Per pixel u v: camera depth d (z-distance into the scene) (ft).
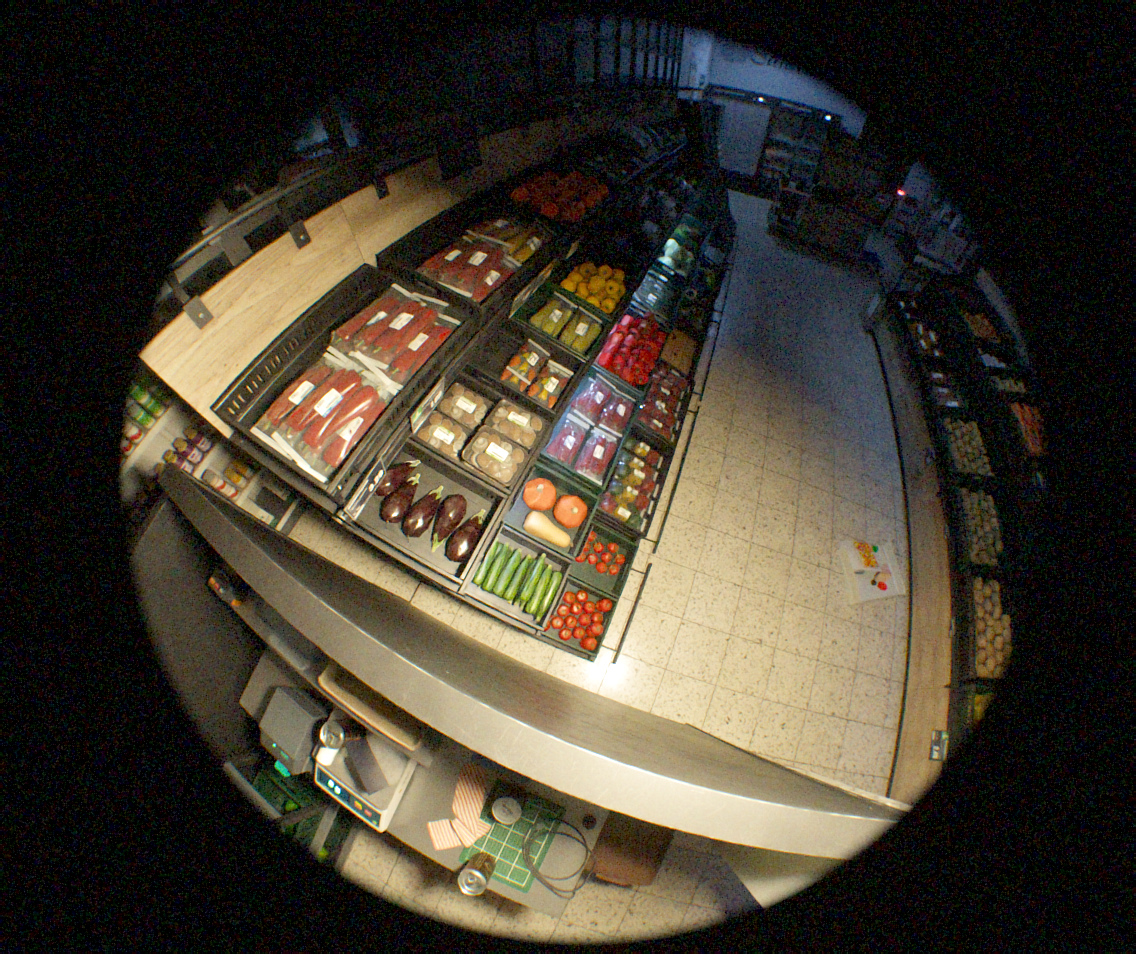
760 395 8.963
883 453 8.048
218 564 2.500
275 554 1.889
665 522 6.802
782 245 14.451
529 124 4.029
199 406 1.884
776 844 0.924
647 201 6.905
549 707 2.031
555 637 4.987
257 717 2.692
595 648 5.236
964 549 4.543
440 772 2.646
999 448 5.109
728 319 10.703
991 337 5.594
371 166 2.428
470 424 3.867
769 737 4.997
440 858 2.197
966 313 6.684
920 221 15.264
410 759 2.429
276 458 2.141
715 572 6.613
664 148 6.612
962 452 5.519
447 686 1.290
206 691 2.399
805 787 1.568
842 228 13.111
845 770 4.499
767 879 1.669
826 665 5.559
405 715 1.988
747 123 15.127
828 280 12.861
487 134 3.549
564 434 5.483
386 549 3.256
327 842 3.376
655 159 5.942
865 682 5.299
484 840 2.320
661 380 8.069
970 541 4.637
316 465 2.424
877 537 6.844
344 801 2.265
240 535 1.598
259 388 2.285
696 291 7.188
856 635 5.792
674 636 6.028
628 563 5.971
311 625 1.380
